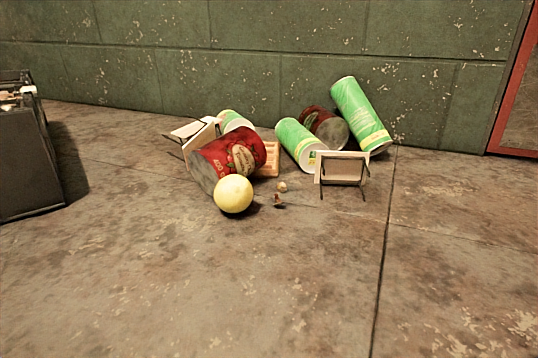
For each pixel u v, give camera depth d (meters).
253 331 0.302
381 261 0.393
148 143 0.760
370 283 0.358
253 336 0.297
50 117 0.956
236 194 0.439
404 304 0.332
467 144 0.703
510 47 0.603
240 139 0.523
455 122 0.693
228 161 0.496
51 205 0.485
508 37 0.597
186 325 0.307
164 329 0.303
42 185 0.468
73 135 0.809
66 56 1.044
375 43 0.686
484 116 0.667
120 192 0.543
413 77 0.686
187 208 0.498
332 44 0.720
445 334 0.300
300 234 0.439
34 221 0.463
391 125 0.747
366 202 0.519
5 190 0.443
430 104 0.696
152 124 0.899
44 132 0.491
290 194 0.541
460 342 0.293
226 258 0.394
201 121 0.626
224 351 0.283
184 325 0.307
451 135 0.707
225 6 0.775
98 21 0.936
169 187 0.561
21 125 0.427
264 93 0.834
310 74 0.767
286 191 0.550
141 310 0.322
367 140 0.653
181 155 0.694
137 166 0.640
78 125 0.886
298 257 0.397
